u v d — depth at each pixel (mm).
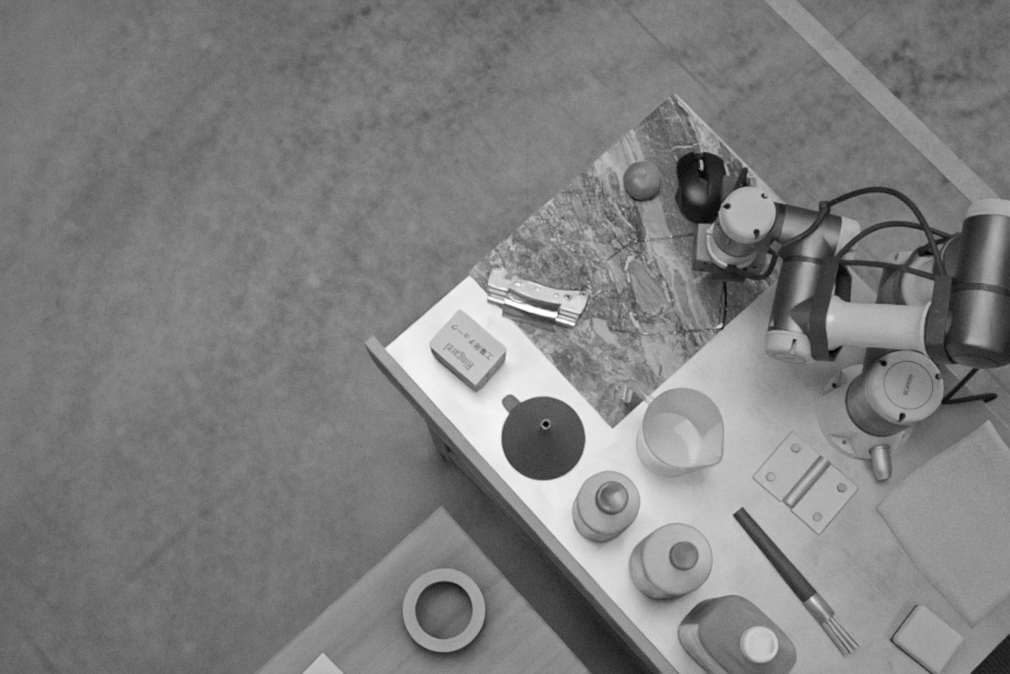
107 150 2784
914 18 2853
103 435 2654
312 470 2640
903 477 1789
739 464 1792
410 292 2719
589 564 1763
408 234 2746
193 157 2781
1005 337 1391
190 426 2659
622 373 1817
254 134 2792
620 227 1862
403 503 2627
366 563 2602
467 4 2857
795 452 1790
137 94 2811
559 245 1856
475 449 1695
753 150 2788
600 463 1792
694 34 2844
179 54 2831
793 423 1804
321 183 2769
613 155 1885
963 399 1804
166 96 2810
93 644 2567
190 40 2838
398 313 2710
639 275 1847
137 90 2813
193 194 2763
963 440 1796
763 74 2824
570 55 2833
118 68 2823
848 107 2809
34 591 2588
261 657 2563
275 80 2818
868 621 1748
